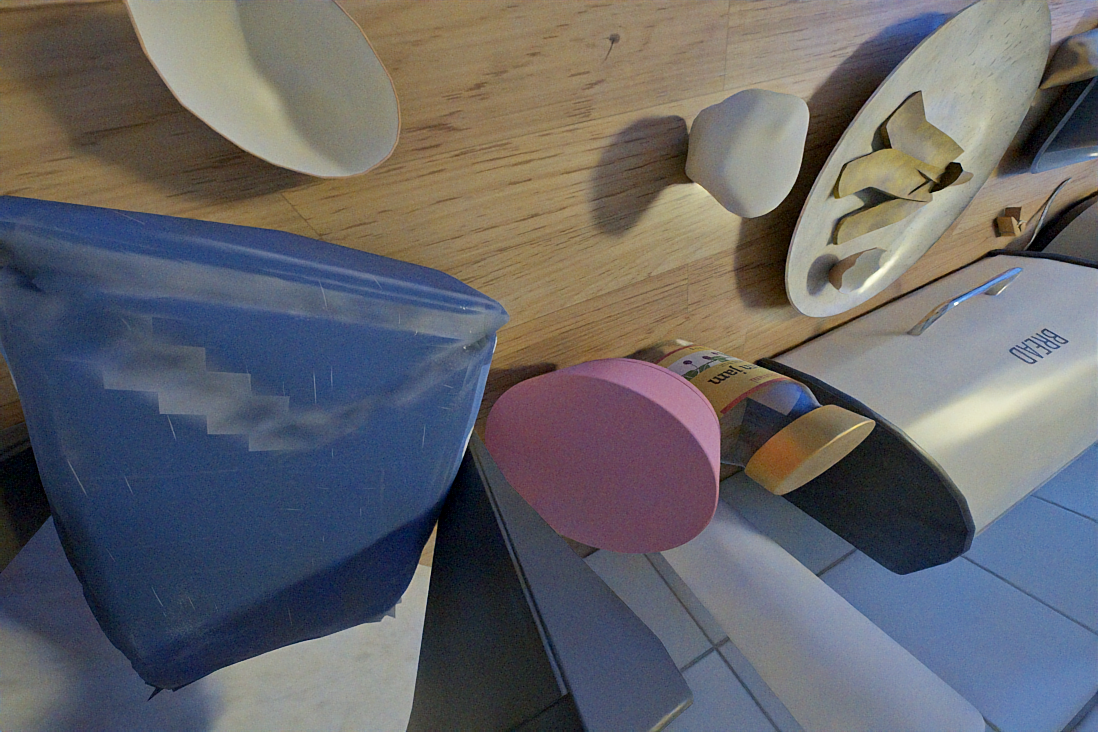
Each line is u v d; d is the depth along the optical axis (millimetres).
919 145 162
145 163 73
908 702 167
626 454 104
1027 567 305
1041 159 239
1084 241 342
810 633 198
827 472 277
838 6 116
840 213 179
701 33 104
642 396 96
